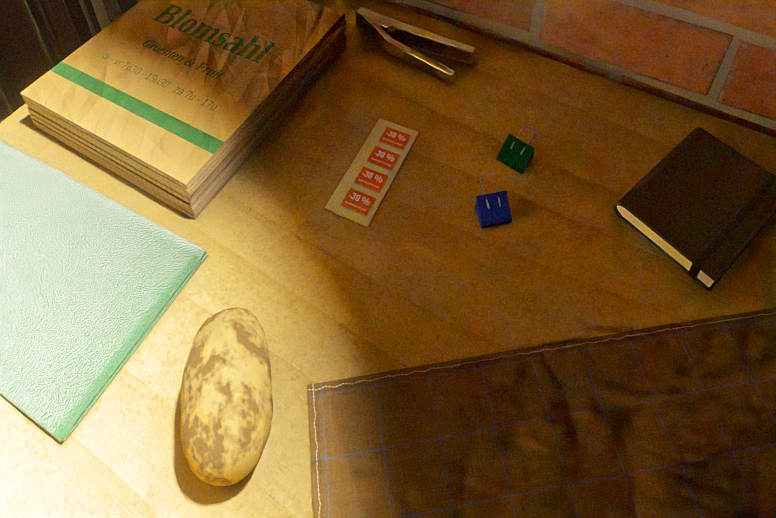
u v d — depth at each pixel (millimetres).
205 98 603
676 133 619
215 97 604
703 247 509
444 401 444
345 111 651
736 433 424
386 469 414
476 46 719
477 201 549
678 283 505
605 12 651
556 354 465
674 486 402
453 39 729
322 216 559
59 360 464
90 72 635
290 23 683
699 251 506
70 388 449
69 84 623
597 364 459
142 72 633
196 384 393
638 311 489
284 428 436
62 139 623
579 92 663
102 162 600
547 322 485
